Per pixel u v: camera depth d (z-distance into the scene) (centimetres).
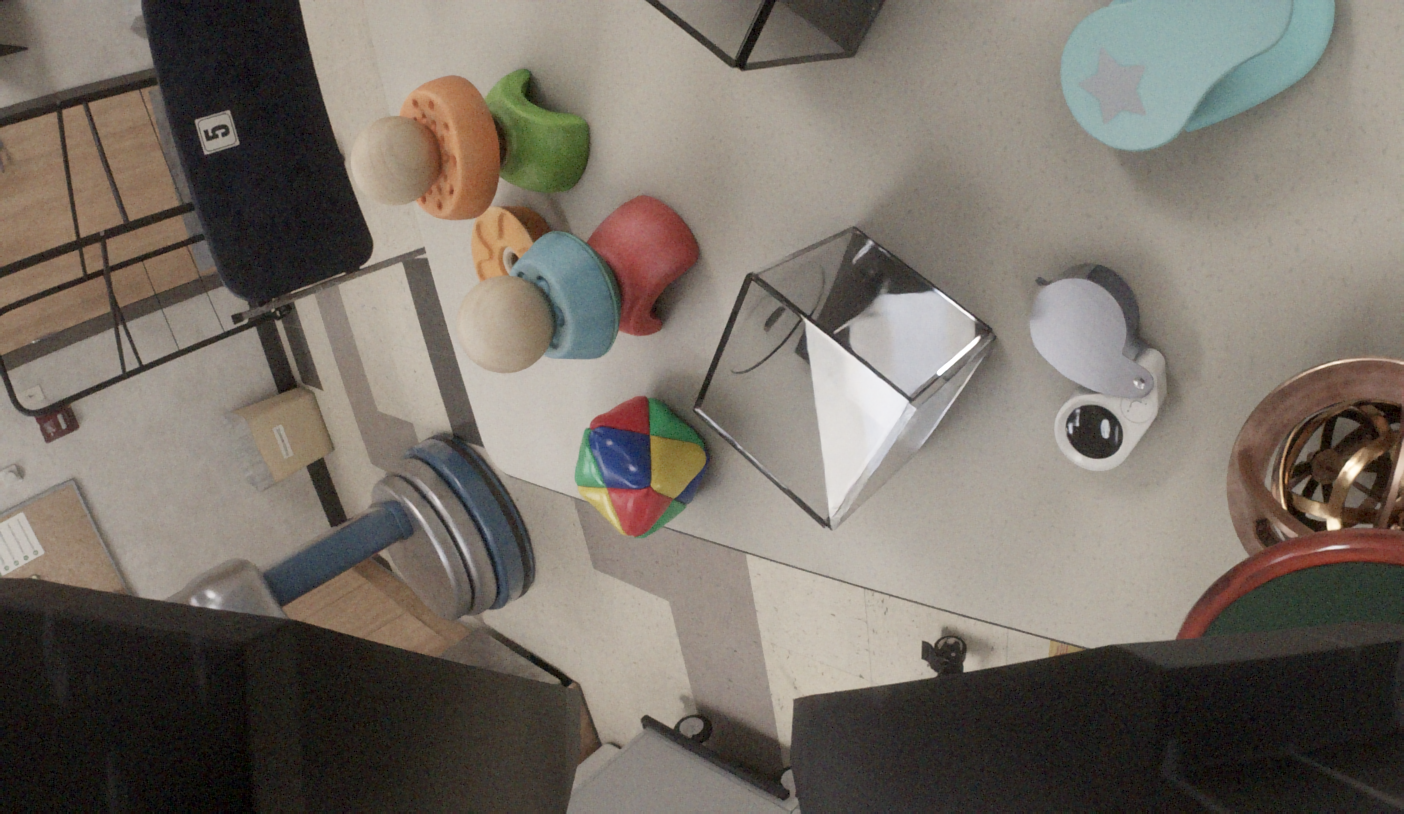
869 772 7.5
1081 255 27.2
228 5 88.2
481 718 6.8
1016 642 128.5
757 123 34.8
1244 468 21.0
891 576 40.3
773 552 46.0
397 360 257.8
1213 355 25.0
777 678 181.2
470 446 243.3
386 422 288.4
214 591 184.7
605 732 266.7
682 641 203.4
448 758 6.0
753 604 175.5
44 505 273.5
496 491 234.4
